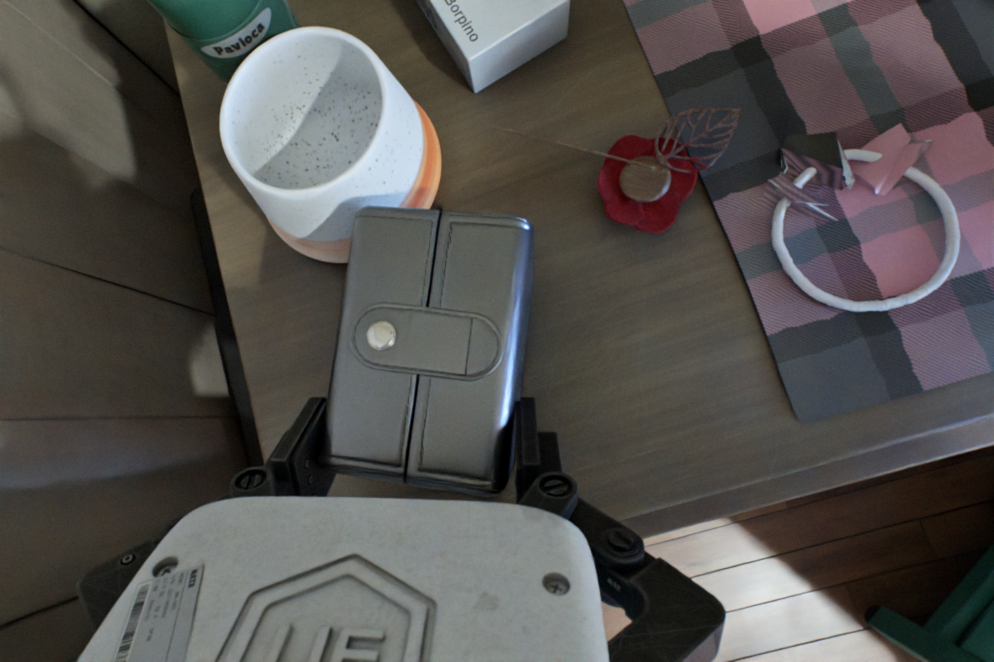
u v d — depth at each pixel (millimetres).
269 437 260
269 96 237
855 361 221
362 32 282
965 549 828
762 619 861
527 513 122
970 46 230
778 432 223
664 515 254
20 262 507
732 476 224
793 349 226
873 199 228
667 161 235
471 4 245
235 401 741
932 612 827
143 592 110
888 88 234
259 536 121
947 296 218
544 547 114
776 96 241
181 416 667
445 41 264
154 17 781
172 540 123
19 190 532
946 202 219
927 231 223
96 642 102
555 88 260
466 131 265
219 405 754
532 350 245
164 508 589
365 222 191
